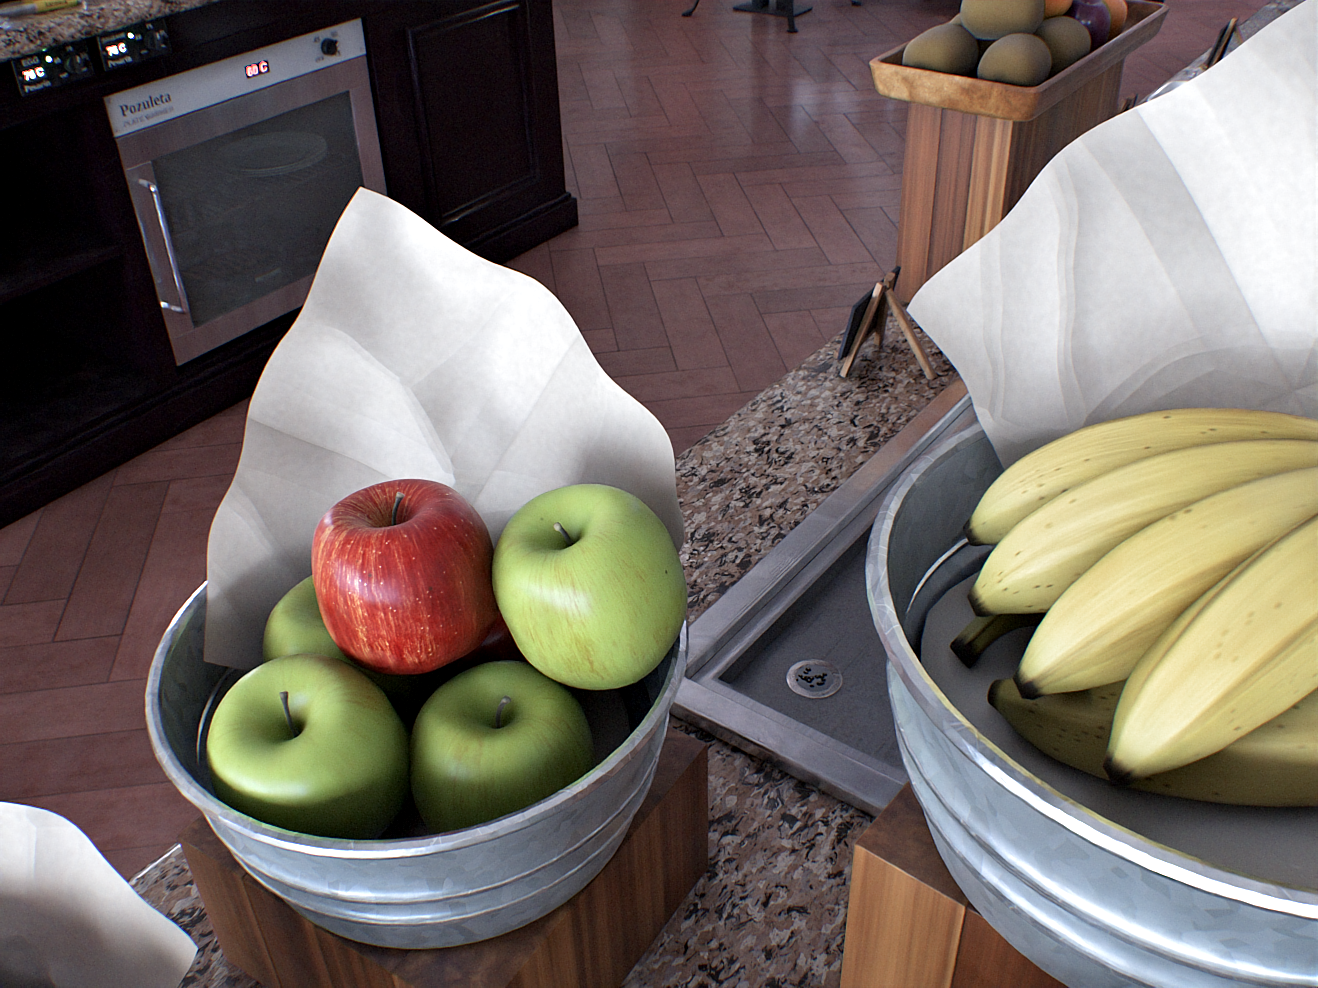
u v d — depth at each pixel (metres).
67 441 2.550
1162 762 0.287
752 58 5.035
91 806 1.869
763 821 0.649
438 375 0.567
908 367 1.038
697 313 3.160
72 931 0.462
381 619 0.455
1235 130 0.389
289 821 0.439
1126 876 0.280
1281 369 0.404
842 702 0.735
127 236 2.515
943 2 5.723
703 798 0.590
